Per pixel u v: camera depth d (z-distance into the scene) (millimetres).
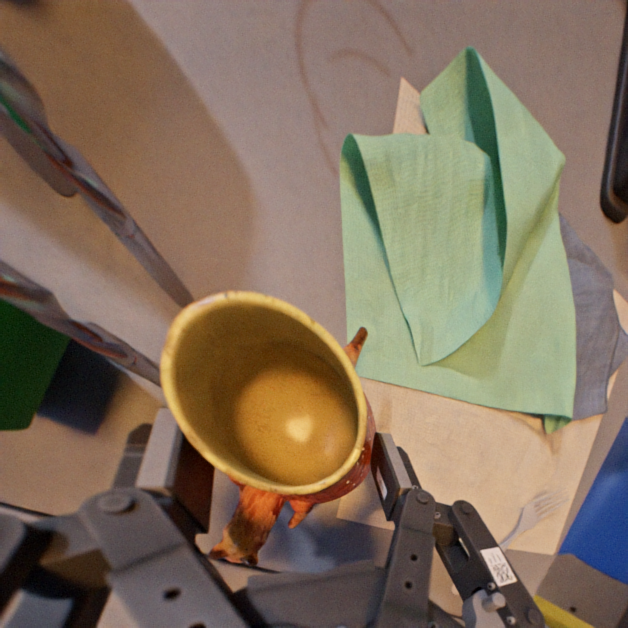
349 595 60
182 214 111
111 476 127
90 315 109
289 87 112
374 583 64
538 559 280
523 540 260
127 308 113
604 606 1769
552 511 252
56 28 85
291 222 126
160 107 100
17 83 51
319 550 180
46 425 113
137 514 51
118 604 143
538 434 229
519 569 272
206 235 116
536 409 205
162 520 53
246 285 126
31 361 80
